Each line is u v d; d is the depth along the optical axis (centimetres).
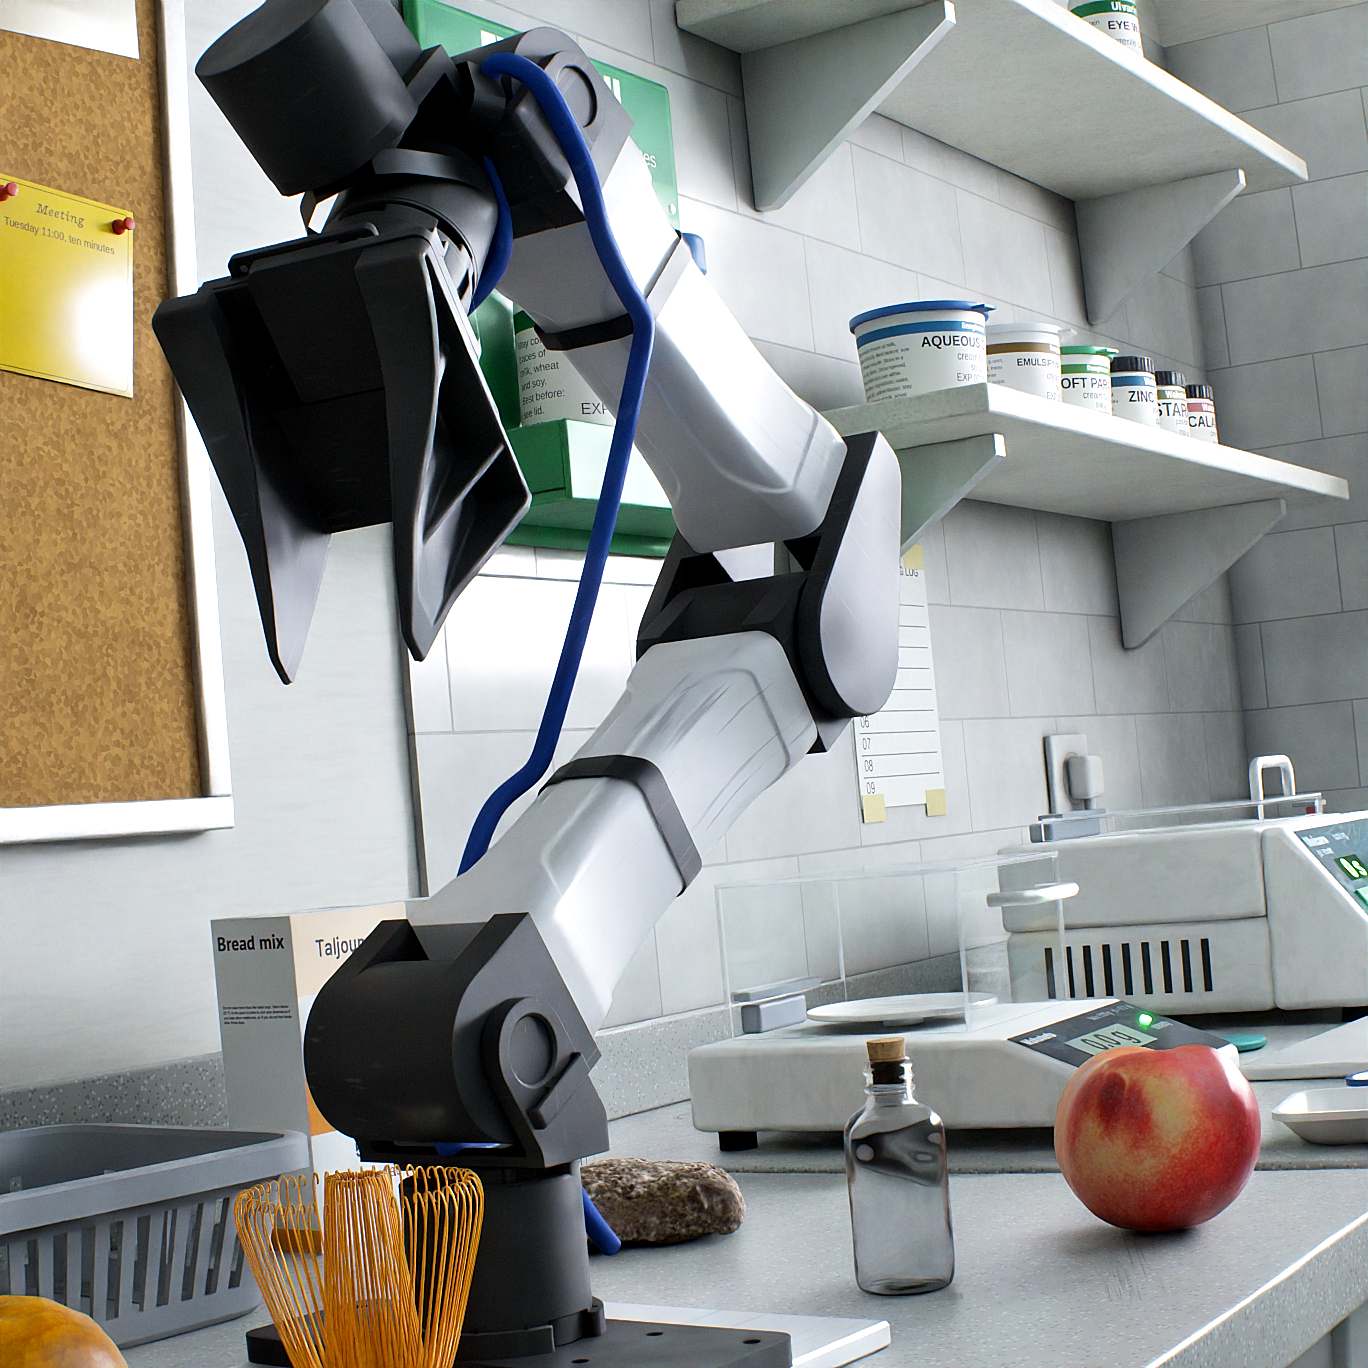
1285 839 166.8
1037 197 228.4
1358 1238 93.2
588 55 162.9
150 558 121.6
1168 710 242.3
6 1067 110.9
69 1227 86.0
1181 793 243.0
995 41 182.0
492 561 147.3
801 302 184.9
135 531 120.9
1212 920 170.3
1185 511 229.6
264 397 75.4
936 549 200.2
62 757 115.0
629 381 86.9
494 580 147.3
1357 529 254.8
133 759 119.1
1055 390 184.2
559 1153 75.6
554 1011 76.2
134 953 119.0
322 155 75.7
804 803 176.7
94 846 117.6
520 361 146.0
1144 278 232.1
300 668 132.3
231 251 130.8
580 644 87.0
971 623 204.4
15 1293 84.0
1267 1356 82.9
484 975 74.8
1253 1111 94.2
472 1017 74.1
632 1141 139.9
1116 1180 93.5
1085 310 235.4
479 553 72.4
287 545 72.3
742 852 168.5
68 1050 114.4
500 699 146.5
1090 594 227.8
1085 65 189.8
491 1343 75.0
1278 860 167.0
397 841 137.8
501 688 146.7
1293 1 258.8
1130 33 216.1
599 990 79.8
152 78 125.0
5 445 113.8
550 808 84.3
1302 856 166.1
